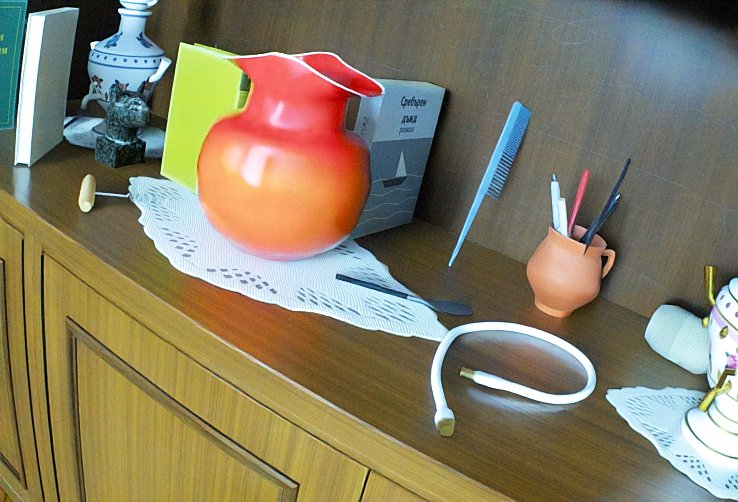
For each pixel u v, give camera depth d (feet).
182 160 2.519
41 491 2.634
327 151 1.896
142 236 2.047
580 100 2.354
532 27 2.379
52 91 2.480
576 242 2.080
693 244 2.239
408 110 2.391
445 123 2.675
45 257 2.054
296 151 1.852
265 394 1.575
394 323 1.900
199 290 1.815
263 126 1.905
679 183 2.220
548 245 2.166
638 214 2.335
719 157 2.110
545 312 2.231
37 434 2.456
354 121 2.898
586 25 2.264
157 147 2.967
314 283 2.022
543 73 2.405
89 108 3.313
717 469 1.492
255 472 1.696
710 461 1.524
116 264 1.829
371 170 2.125
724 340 1.463
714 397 1.430
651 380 1.918
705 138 2.124
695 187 2.188
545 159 2.487
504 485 1.322
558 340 1.997
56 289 2.056
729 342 1.443
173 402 1.805
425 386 1.631
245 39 3.111
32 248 2.092
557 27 2.327
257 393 1.620
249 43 3.103
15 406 2.530
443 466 1.352
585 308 2.351
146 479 2.031
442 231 2.772
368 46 2.773
